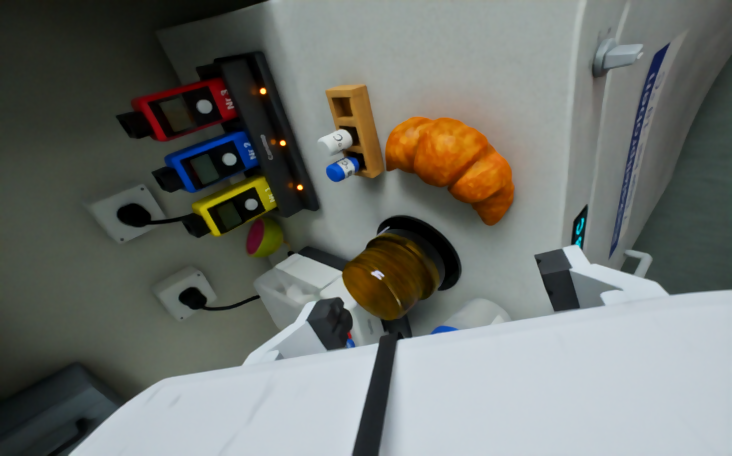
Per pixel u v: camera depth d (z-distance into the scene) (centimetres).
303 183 50.8
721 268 105.7
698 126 90.7
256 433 9.1
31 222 54.6
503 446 6.6
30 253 55.4
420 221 41.8
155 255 67.2
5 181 52.3
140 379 71.2
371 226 49.1
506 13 24.7
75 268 59.2
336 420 8.5
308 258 59.9
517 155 30.1
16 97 51.4
